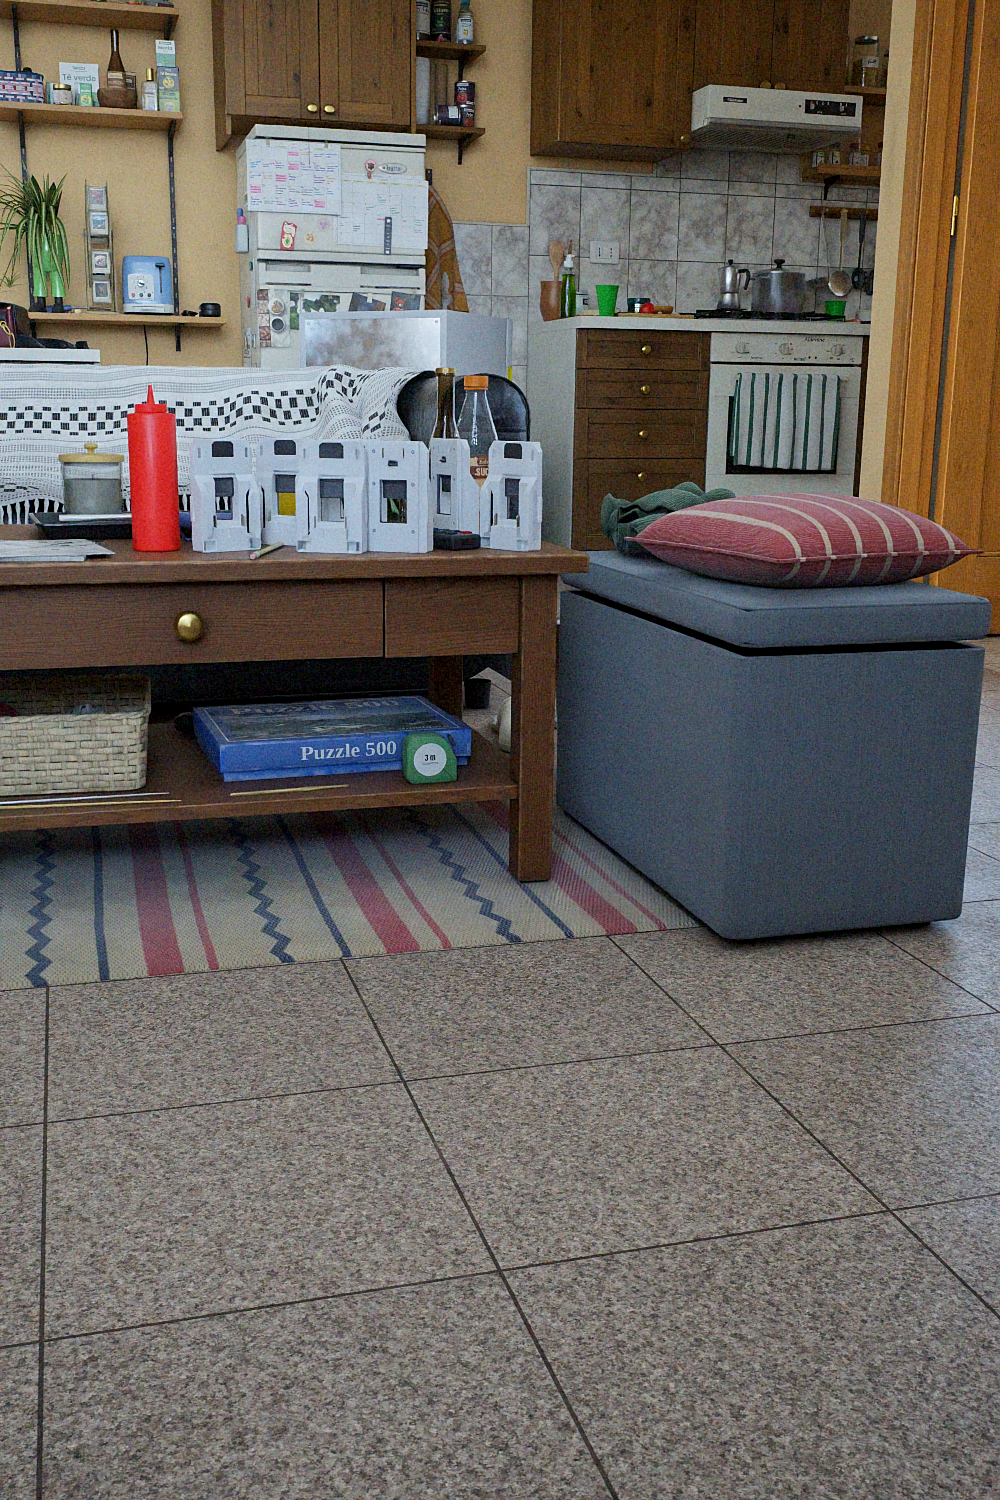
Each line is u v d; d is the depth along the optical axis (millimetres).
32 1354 945
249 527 1756
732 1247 1075
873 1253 1069
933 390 3833
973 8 3725
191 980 1561
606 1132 1243
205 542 1728
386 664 2832
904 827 1684
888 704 1641
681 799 1753
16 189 4799
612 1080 1340
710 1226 1102
